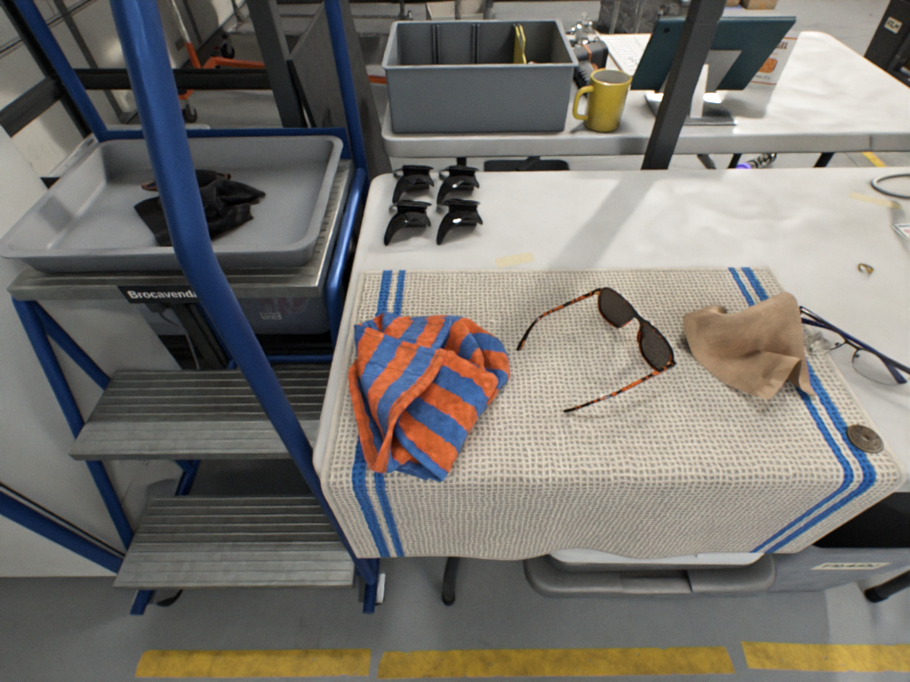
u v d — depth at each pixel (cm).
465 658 101.5
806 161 232.1
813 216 79.1
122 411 84.3
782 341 57.3
